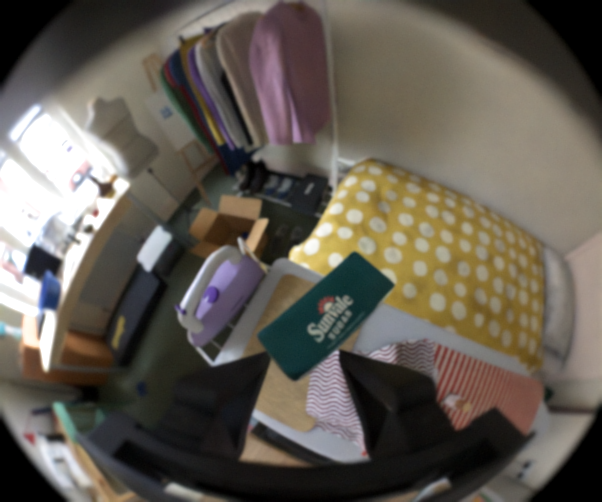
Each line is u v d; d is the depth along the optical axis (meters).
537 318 0.456
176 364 1.189
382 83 0.719
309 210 1.350
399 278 0.719
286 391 0.334
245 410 0.076
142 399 1.049
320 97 0.738
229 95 0.642
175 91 0.716
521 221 0.763
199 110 0.825
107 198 0.854
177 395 0.051
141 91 0.965
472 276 0.661
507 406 0.185
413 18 0.318
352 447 0.256
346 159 1.358
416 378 0.056
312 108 0.734
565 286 0.374
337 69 0.759
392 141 1.017
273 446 0.285
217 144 1.053
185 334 1.295
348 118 1.035
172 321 1.359
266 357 0.115
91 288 1.166
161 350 1.254
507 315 0.531
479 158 0.722
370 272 0.120
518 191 0.655
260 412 0.319
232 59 0.485
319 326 0.105
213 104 0.717
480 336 0.529
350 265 0.124
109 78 0.632
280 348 0.101
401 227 0.833
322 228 0.885
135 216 1.526
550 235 0.601
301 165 1.664
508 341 0.469
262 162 1.563
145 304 1.337
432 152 0.910
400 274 0.731
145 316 1.344
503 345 0.472
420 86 0.619
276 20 0.310
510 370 0.230
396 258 0.769
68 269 0.645
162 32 0.642
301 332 0.105
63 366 0.530
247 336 0.402
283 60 0.423
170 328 1.333
